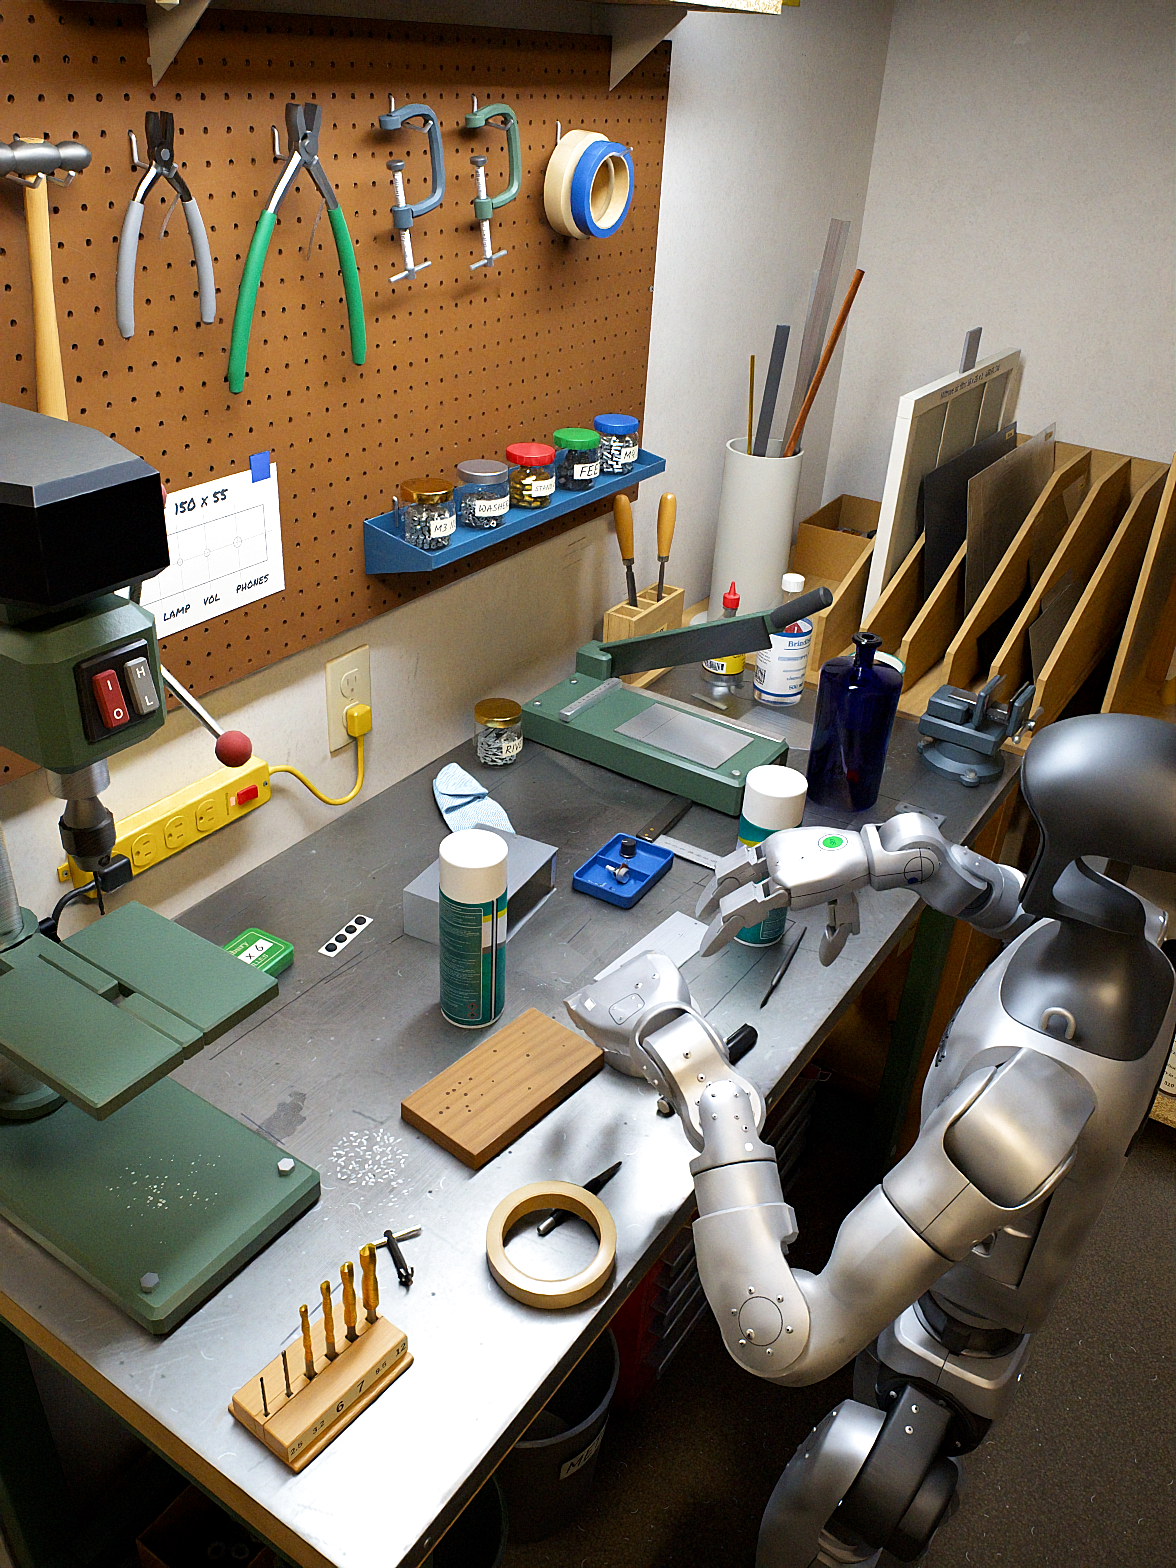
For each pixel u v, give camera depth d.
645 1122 1.091
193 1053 0.848
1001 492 1.936
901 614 1.949
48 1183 0.962
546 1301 0.917
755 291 1.961
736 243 1.861
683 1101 0.864
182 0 0.913
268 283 1.124
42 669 0.690
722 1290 0.805
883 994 2.322
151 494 0.688
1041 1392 1.822
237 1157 0.996
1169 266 1.974
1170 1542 1.634
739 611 1.944
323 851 1.424
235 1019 0.875
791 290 2.066
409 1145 1.054
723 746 1.578
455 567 1.500
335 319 1.207
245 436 1.161
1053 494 1.982
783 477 1.839
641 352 1.693
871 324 2.281
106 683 0.707
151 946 0.925
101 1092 0.797
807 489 2.399
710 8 1.340
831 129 1.999
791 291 2.067
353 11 1.130
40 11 0.869
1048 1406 1.803
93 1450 1.499
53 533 0.644
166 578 1.136
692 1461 1.708
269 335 1.145
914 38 2.046
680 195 1.690
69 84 0.906
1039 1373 1.849
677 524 1.996
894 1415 1.011
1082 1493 1.690
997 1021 0.833
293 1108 1.083
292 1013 1.188
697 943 1.310
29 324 0.944
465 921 1.117
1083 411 2.137
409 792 1.544
